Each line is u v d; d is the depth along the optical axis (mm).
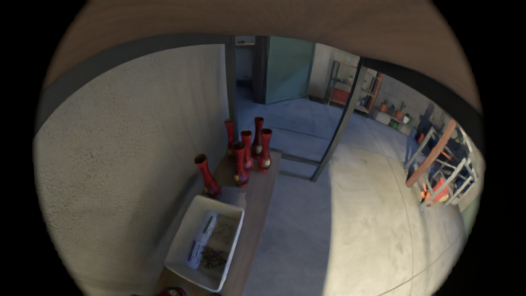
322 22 128
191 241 381
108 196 160
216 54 496
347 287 318
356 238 540
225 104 744
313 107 1844
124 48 93
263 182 634
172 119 381
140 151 272
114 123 173
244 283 296
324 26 147
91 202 102
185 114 441
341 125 548
